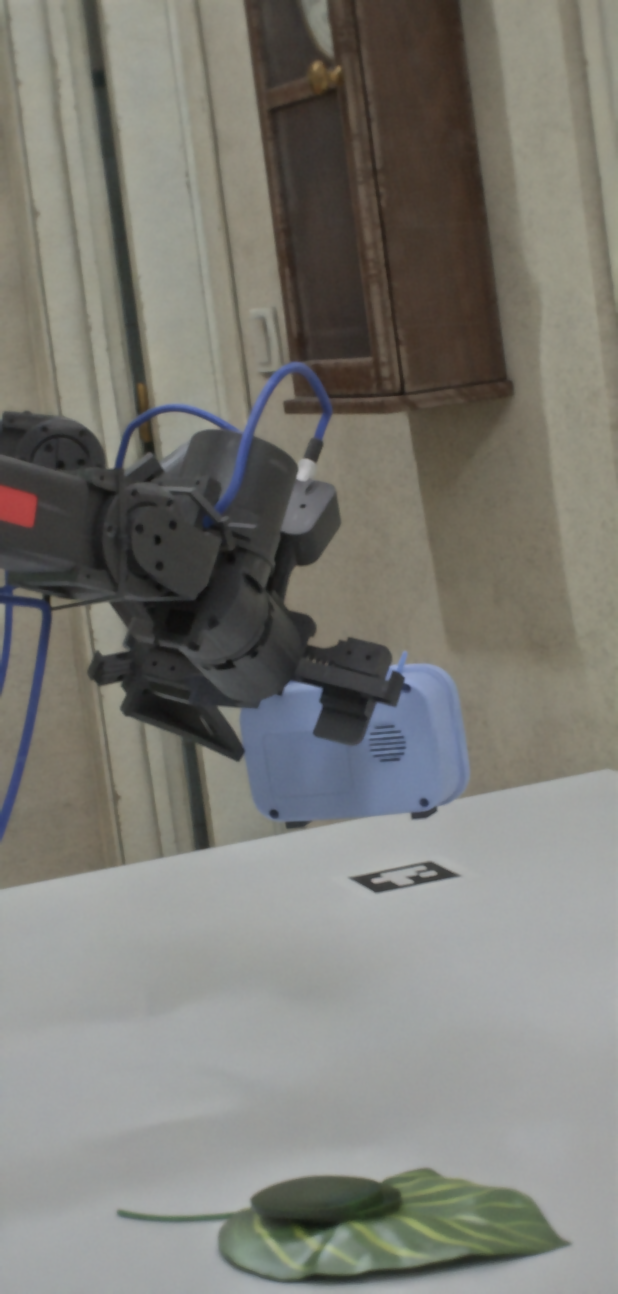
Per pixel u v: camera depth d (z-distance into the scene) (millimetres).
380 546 2989
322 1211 1234
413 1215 1235
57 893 2118
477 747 2818
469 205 2545
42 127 4187
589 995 1625
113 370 4270
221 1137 1439
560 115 2363
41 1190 1385
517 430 2578
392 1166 1354
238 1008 1702
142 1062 1605
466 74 2531
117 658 1609
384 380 2531
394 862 2075
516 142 2462
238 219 3259
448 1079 1492
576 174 2355
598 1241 1208
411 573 2913
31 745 4434
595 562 2463
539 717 2648
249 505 1361
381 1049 1569
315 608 3237
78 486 1280
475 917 1863
